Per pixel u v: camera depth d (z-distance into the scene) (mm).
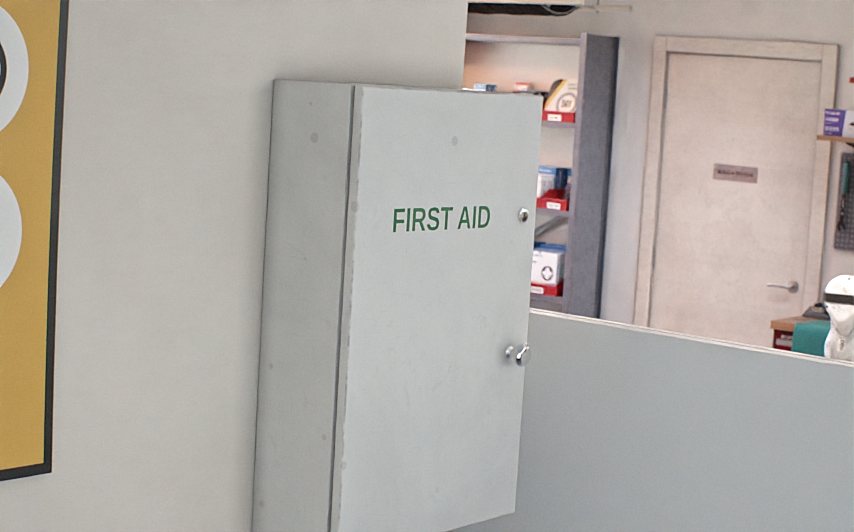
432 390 2271
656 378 2508
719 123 8517
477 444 2368
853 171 8019
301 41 2217
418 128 2179
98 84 1956
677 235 8718
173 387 2113
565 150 9148
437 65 2447
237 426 2213
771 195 8345
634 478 2543
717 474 2446
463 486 2354
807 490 2349
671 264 8751
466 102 2251
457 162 2252
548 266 8856
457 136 2245
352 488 2164
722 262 8551
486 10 8727
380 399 2187
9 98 1841
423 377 2252
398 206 2167
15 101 1849
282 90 2175
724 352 2428
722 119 8504
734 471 2427
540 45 9217
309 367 2169
